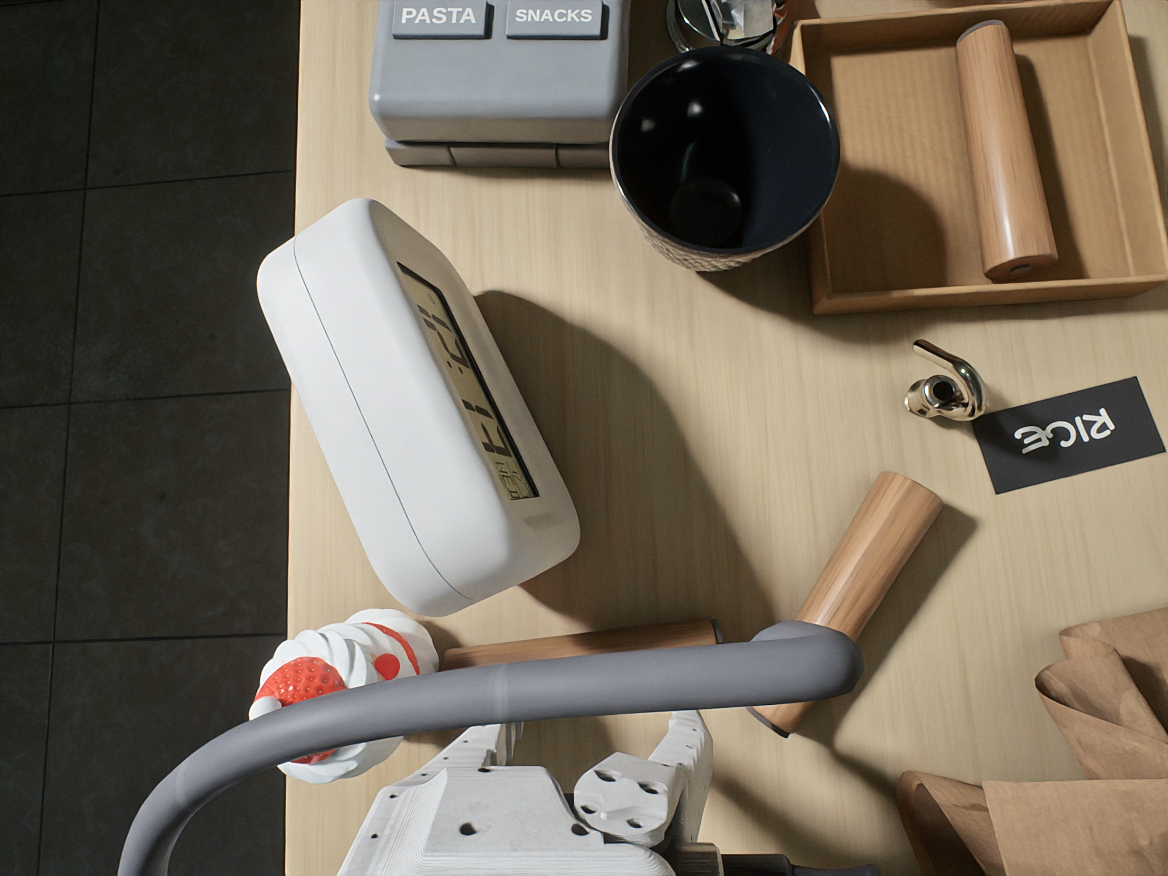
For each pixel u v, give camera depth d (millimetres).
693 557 263
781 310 275
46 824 1164
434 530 180
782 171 252
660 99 239
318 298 193
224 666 1184
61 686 1198
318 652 198
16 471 1264
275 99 1345
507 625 264
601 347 278
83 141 1360
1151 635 242
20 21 1413
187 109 1355
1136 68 281
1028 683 248
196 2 1391
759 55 228
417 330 188
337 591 270
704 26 280
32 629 1217
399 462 184
